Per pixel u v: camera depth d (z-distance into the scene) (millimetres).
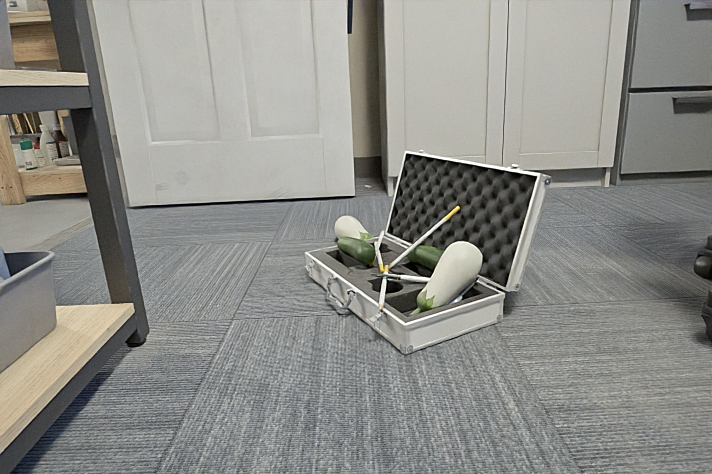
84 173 749
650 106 1796
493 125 1810
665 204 1614
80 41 690
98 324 743
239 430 627
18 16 1824
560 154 1848
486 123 1812
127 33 1694
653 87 1776
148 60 1725
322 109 1785
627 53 1778
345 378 731
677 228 1359
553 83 1774
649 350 763
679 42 1727
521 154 1846
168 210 1851
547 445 576
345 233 1309
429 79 1764
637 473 527
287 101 1777
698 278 1021
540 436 591
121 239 787
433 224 1073
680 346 770
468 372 731
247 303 1005
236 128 1802
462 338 829
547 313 902
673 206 1586
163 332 897
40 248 1437
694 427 590
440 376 724
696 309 888
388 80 1755
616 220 1460
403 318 791
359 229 1294
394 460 565
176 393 711
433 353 787
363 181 2236
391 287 950
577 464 545
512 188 884
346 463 564
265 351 817
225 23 1690
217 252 1336
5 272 677
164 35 1700
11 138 4797
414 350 791
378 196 1920
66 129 2441
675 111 1803
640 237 1298
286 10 1682
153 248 1397
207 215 1747
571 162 1858
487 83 1771
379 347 813
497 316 869
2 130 1997
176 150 1823
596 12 1700
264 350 820
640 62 1747
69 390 629
